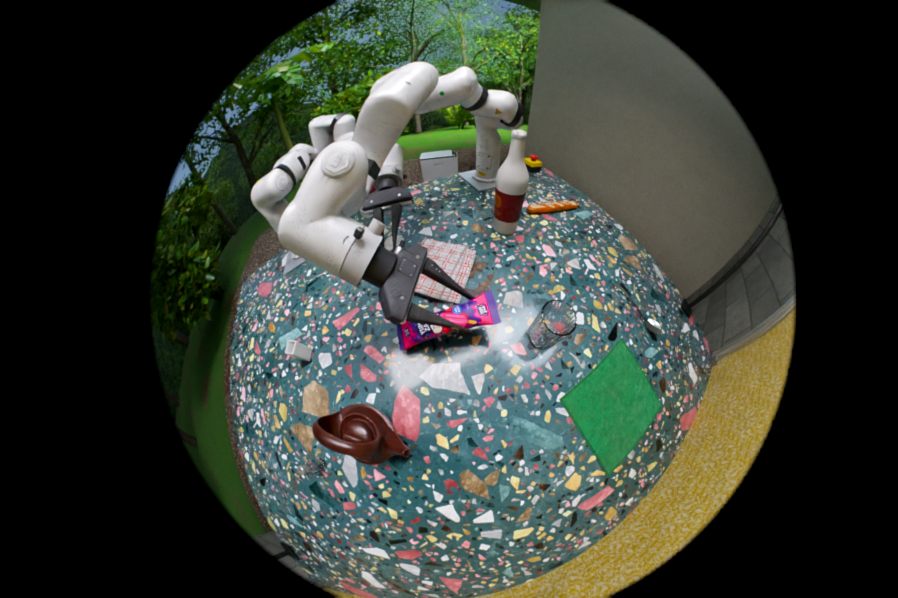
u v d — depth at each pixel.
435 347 0.360
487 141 0.528
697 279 1.014
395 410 0.296
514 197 0.406
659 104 0.486
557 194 0.667
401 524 0.171
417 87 0.166
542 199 0.635
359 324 0.379
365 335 0.367
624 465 0.215
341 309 0.397
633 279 0.455
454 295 0.409
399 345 0.360
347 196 0.165
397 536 0.151
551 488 0.217
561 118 1.618
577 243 0.517
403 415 0.292
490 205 0.597
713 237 0.699
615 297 0.422
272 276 0.456
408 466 0.243
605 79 0.741
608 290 0.432
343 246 0.173
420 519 0.183
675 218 1.059
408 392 0.315
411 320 0.243
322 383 0.306
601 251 0.506
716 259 0.730
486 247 0.494
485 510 0.201
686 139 0.493
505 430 0.283
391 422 0.284
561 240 0.519
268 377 0.286
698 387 0.262
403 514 0.186
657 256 1.444
